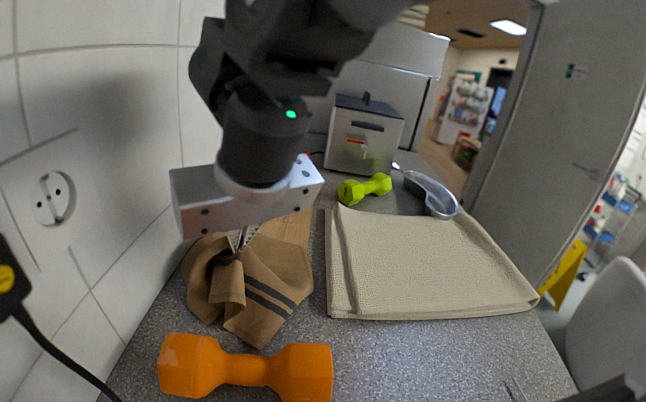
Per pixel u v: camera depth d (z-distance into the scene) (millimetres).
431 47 906
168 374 180
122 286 226
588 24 982
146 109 230
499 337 326
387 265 410
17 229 100
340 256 415
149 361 222
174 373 181
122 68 180
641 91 722
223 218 203
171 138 290
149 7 186
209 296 285
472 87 4920
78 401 142
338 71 162
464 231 534
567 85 1206
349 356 282
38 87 104
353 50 141
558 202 1253
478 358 294
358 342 301
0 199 86
